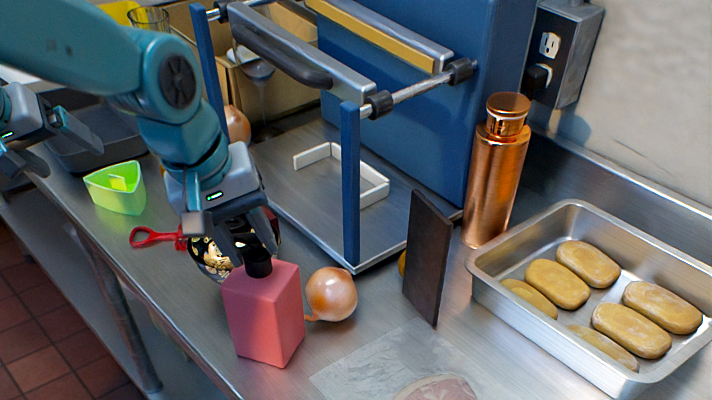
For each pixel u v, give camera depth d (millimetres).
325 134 1194
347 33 1049
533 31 942
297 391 821
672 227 952
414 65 900
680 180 936
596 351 783
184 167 594
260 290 757
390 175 1108
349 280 864
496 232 989
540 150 1068
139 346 1540
